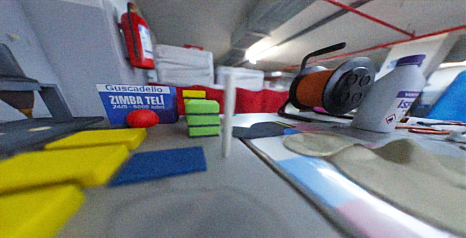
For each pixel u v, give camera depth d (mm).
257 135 230
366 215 87
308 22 2260
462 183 120
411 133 305
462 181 123
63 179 95
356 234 76
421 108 3142
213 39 3126
